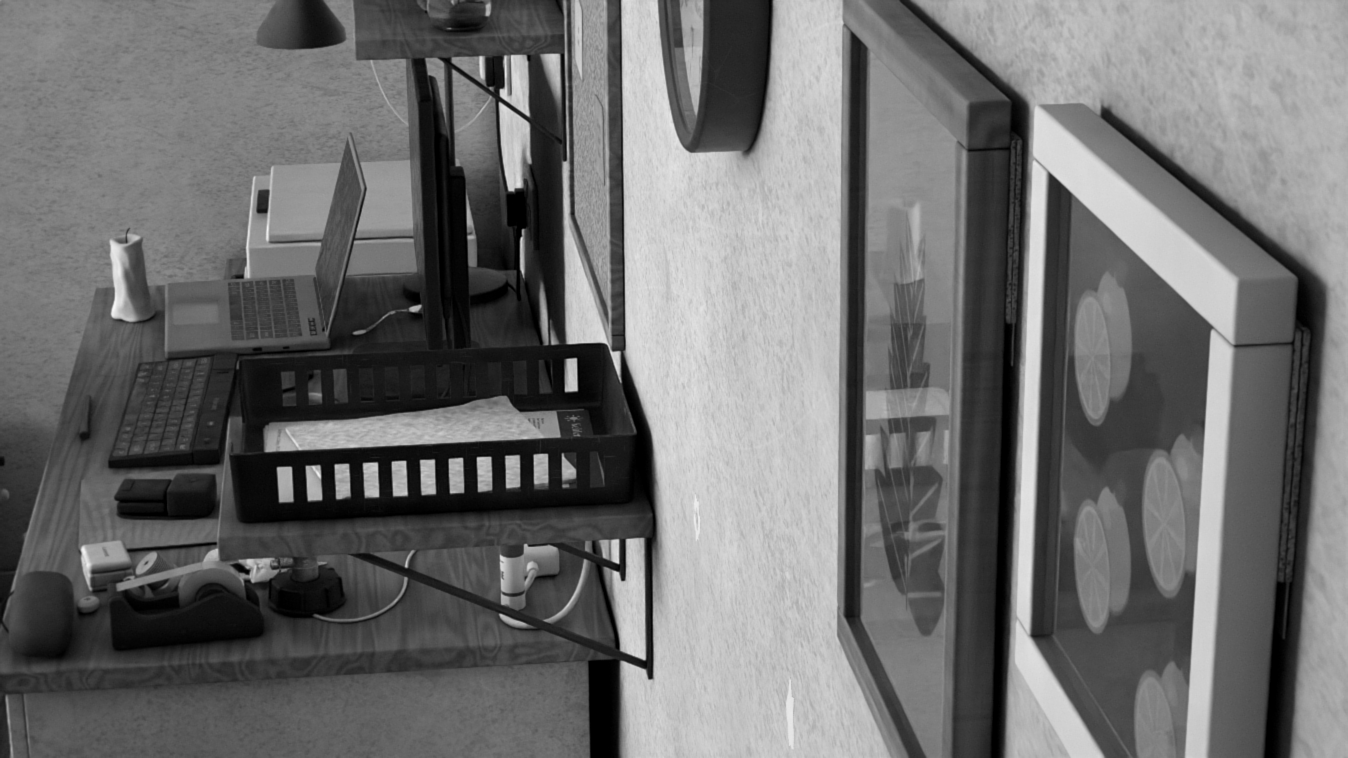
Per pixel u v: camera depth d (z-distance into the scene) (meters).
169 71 4.240
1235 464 0.676
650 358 2.209
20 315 4.340
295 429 2.396
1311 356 0.670
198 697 2.593
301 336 3.483
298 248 3.858
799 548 1.487
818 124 1.363
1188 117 0.759
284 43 3.531
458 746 2.645
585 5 2.568
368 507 2.214
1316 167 0.660
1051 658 0.874
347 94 4.289
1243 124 0.713
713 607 1.875
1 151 4.248
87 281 4.335
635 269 2.295
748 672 1.714
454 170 3.298
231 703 2.599
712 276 1.798
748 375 1.652
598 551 2.804
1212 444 0.685
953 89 0.961
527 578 2.713
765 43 1.507
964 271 0.959
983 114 0.941
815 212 1.384
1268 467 0.678
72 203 4.290
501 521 2.209
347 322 3.591
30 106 4.230
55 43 4.203
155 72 4.238
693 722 2.027
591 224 2.615
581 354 2.457
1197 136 0.752
